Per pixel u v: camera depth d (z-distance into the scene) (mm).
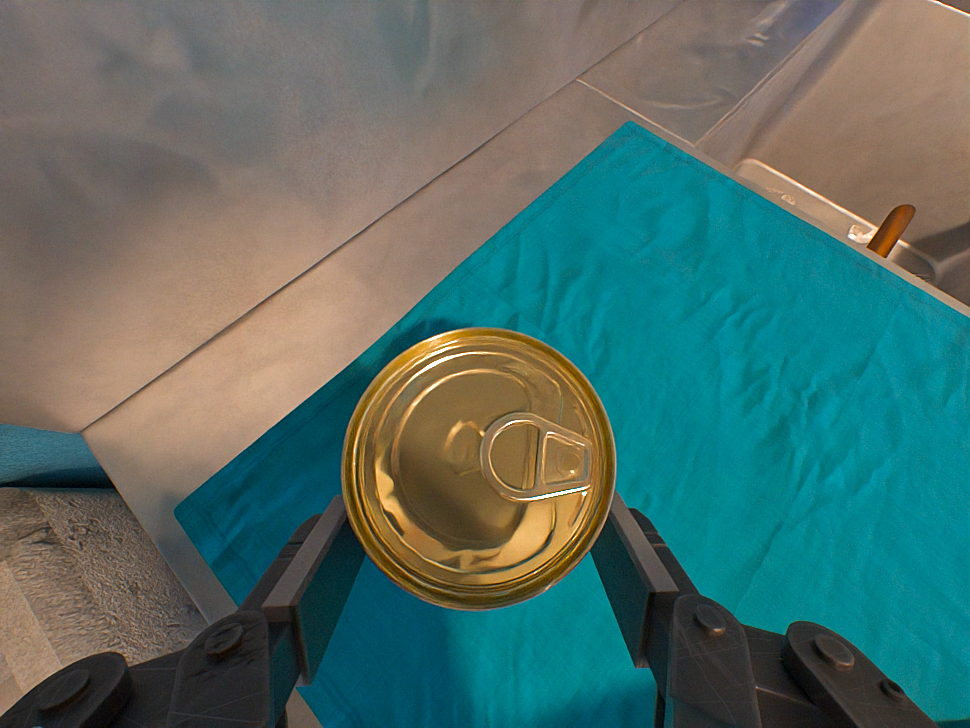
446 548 83
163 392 204
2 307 138
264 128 165
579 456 91
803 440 204
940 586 179
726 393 214
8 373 153
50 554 180
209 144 153
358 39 170
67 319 156
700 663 56
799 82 542
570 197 270
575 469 90
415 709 155
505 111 282
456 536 84
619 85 324
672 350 223
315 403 204
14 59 105
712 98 322
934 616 174
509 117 290
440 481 89
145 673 57
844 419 210
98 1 109
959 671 166
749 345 227
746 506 190
